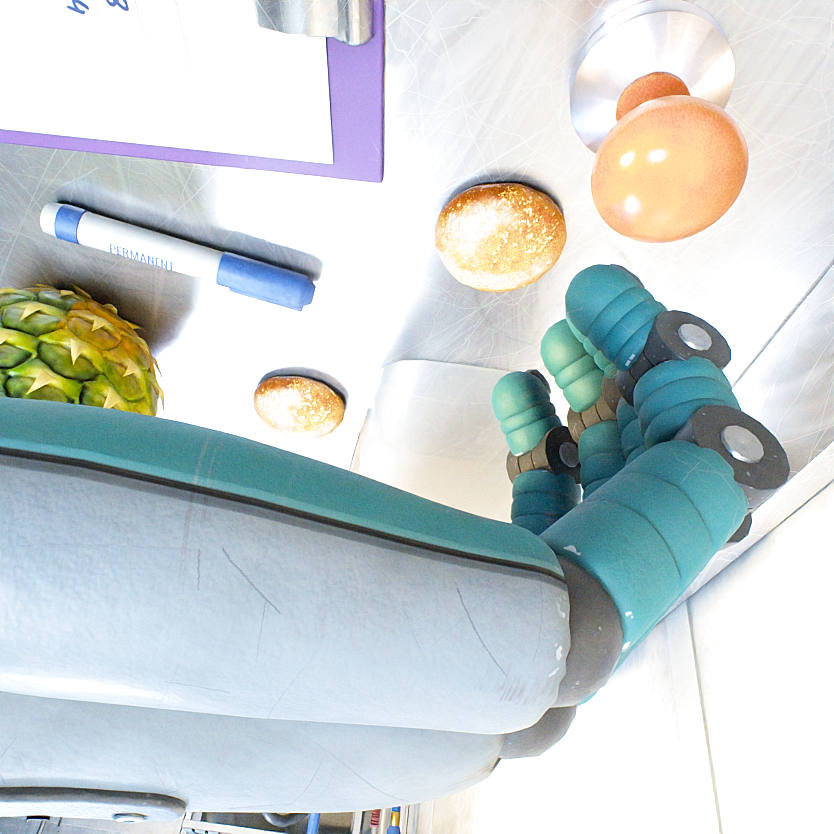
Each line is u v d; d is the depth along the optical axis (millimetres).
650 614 66
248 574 50
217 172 303
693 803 380
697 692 396
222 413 458
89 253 352
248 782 63
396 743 65
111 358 342
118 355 347
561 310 346
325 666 52
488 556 59
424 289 345
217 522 51
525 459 151
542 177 286
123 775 59
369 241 324
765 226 293
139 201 321
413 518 59
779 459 83
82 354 329
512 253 297
